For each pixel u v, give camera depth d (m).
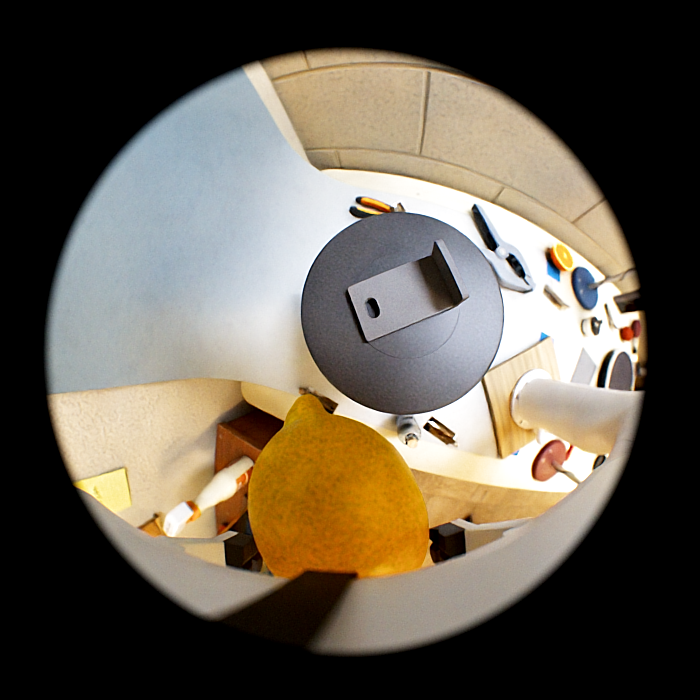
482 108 0.117
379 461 0.059
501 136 0.149
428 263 0.139
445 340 0.154
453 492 1.002
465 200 0.321
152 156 0.085
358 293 0.159
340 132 0.268
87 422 0.109
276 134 0.219
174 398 0.270
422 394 0.159
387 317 0.153
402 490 0.054
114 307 0.125
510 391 0.300
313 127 0.260
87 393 0.112
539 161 0.146
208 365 0.301
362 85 0.145
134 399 0.189
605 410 0.100
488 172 0.242
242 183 0.227
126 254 0.119
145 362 0.184
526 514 0.855
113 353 0.135
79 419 0.097
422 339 0.158
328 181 0.347
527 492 0.873
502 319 0.144
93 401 0.120
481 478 0.318
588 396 0.135
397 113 0.192
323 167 0.393
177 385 0.274
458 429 0.332
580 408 0.140
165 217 0.146
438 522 1.012
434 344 0.156
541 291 0.290
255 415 0.515
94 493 0.095
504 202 0.293
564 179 0.138
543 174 0.164
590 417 0.119
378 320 0.155
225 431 0.379
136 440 0.192
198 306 0.253
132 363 0.164
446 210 0.330
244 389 0.422
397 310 0.150
